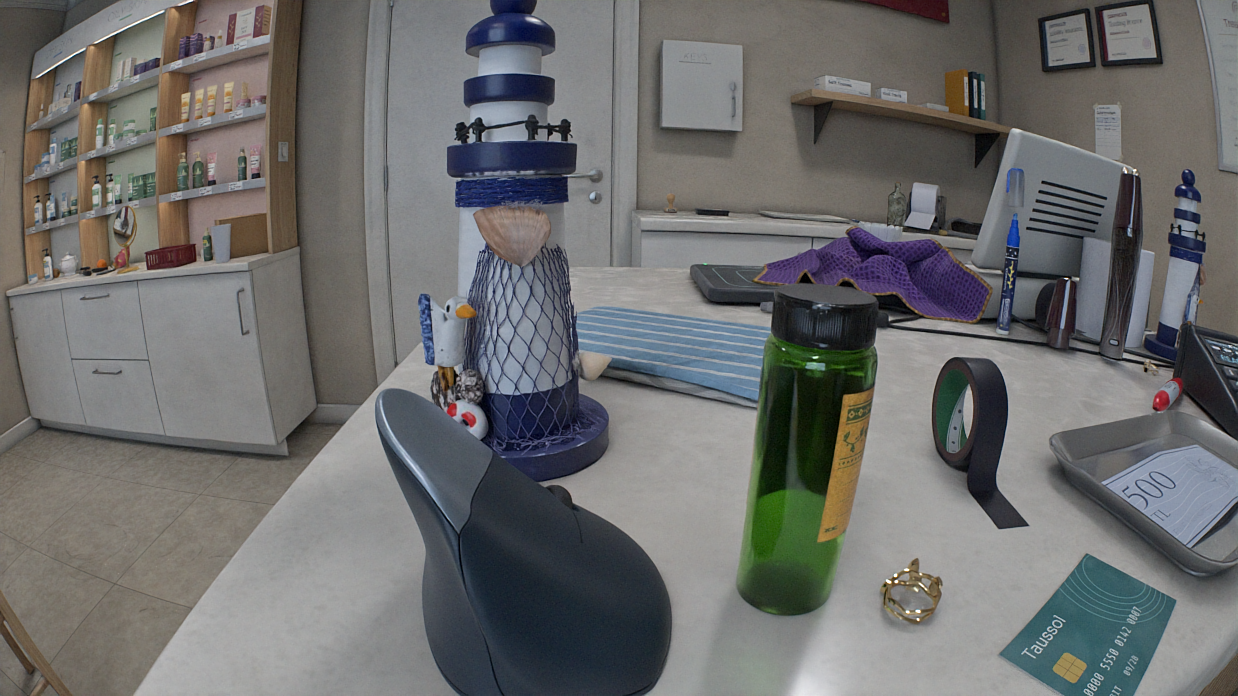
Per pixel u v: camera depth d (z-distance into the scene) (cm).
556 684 13.0
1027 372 40.2
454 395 25.2
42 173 172.6
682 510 23.4
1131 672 10.7
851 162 221.2
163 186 187.6
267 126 182.3
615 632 14.2
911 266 69.7
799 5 201.3
